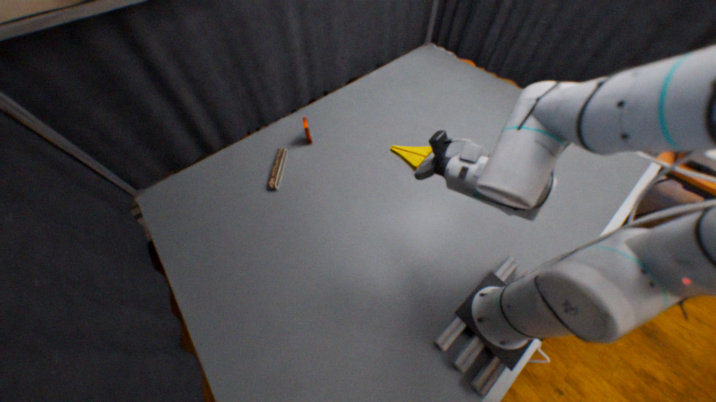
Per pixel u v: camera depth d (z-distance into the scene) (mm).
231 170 1089
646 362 1368
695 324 1461
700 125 238
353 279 819
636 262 377
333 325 747
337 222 936
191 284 824
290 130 1219
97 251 626
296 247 886
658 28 897
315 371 686
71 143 793
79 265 562
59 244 540
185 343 1475
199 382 671
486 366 664
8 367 335
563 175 1028
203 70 915
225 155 1139
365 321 751
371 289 801
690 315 1487
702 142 248
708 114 228
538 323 496
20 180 571
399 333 731
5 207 480
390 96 1346
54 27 644
